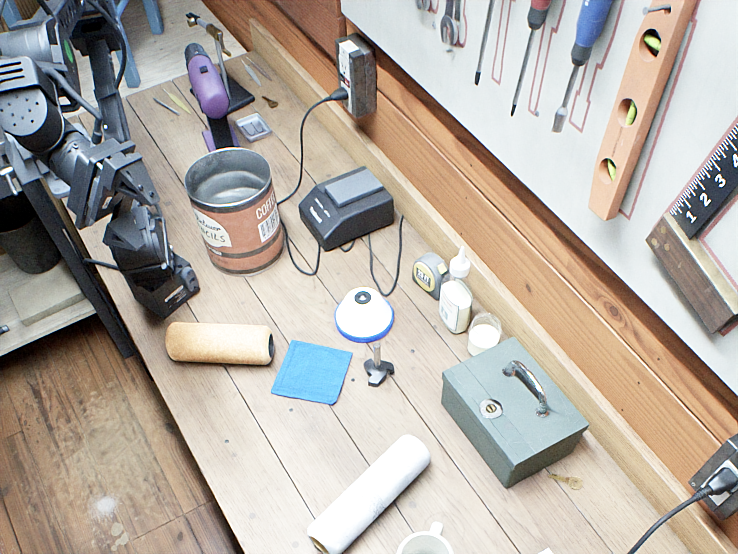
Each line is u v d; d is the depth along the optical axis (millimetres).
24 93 614
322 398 1067
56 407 2173
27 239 1956
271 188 1089
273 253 1183
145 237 998
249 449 1036
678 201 632
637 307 822
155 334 1143
